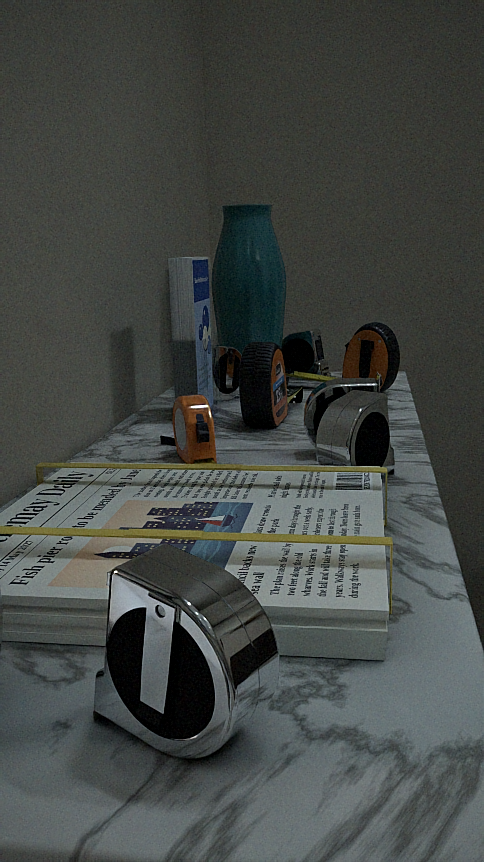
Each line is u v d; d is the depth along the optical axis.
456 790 0.330
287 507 0.600
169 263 0.998
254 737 0.370
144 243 1.195
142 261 1.186
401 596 0.514
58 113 0.863
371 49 1.545
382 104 1.565
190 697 0.340
